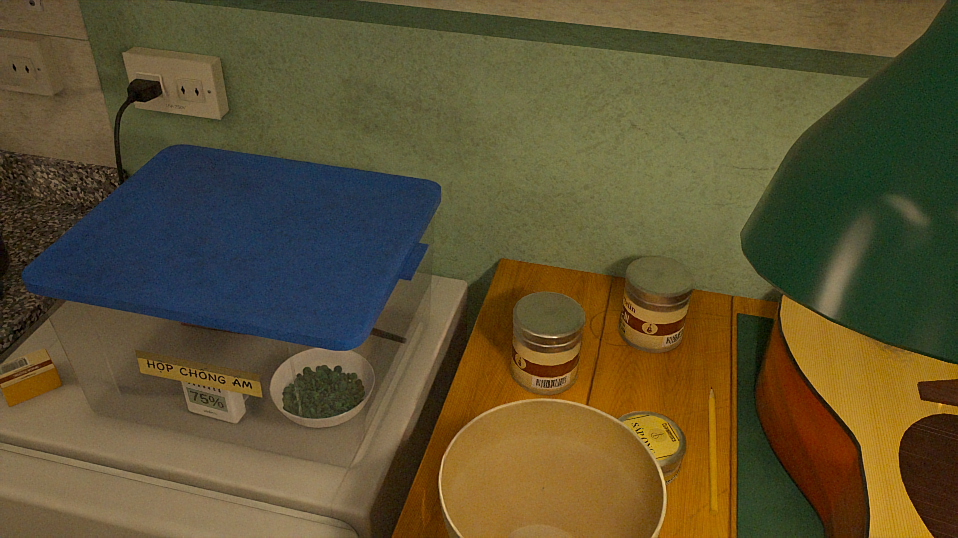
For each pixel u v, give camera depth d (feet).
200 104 3.473
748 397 2.976
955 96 1.034
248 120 3.575
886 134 1.071
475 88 3.229
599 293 3.463
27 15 3.532
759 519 2.557
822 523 2.540
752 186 3.182
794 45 2.847
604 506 2.442
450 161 3.446
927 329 1.015
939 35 1.086
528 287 3.487
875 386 2.508
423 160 3.475
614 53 3.015
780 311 2.787
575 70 3.088
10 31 3.589
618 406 2.947
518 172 3.397
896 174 1.040
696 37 2.911
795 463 2.642
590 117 3.181
